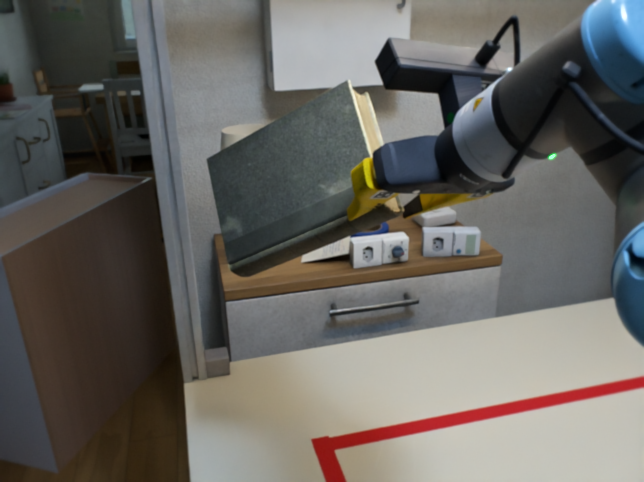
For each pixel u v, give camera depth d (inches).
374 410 35.04
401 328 48.19
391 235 46.24
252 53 48.42
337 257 47.95
